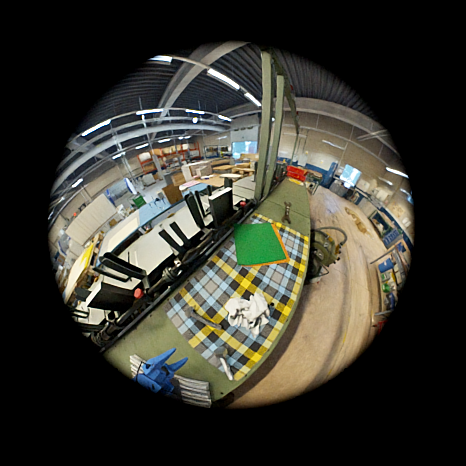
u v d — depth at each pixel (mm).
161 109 1284
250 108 2728
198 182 2196
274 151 469
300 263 306
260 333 151
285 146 4413
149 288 212
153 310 179
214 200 371
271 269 308
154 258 343
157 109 1171
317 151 3167
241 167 2476
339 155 2229
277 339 125
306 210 588
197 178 2502
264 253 356
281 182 1088
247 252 366
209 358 90
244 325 160
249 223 500
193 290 260
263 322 174
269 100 150
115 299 103
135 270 223
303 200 712
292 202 674
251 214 560
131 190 2395
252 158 4282
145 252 363
